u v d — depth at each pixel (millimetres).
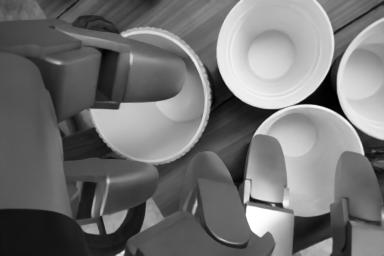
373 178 193
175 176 375
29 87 65
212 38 340
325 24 217
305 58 277
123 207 156
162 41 267
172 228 84
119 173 151
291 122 335
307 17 236
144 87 130
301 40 289
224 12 333
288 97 238
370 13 304
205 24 339
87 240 658
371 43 282
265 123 234
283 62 327
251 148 192
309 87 229
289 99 234
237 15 235
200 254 79
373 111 275
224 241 85
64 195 53
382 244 170
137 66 124
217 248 82
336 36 313
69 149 602
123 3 355
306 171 300
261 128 236
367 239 170
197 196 103
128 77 124
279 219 168
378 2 301
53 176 52
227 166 359
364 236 170
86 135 668
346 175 191
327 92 323
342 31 312
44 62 92
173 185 378
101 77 132
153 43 277
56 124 66
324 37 224
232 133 352
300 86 241
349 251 169
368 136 322
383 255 169
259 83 300
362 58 310
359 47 304
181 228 85
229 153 356
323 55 227
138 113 323
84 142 651
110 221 1271
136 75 126
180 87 145
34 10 1194
